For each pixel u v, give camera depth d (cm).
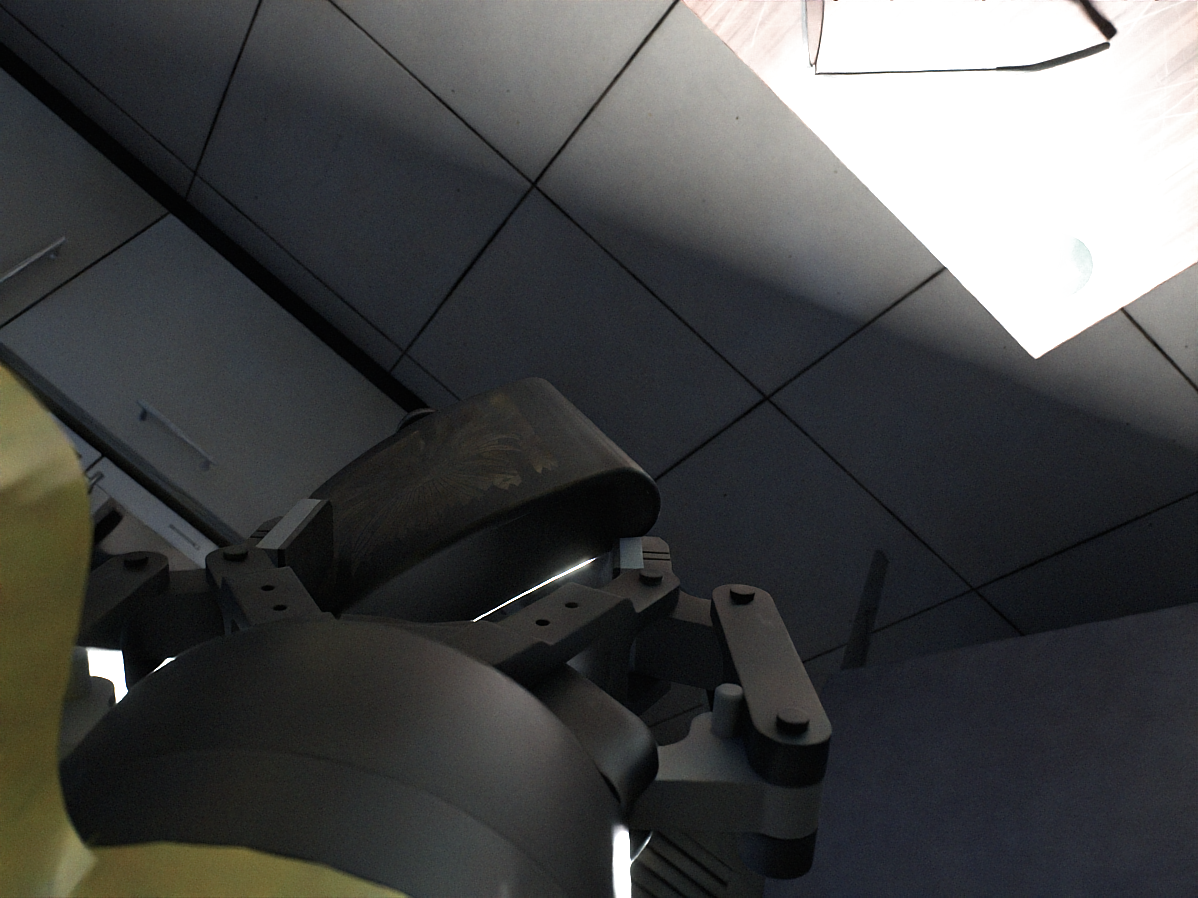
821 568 184.6
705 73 132.4
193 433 161.2
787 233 143.0
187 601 19.3
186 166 183.4
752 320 155.2
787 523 180.6
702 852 248.1
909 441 157.9
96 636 16.8
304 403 175.7
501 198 159.3
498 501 22.4
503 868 8.9
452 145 156.5
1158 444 140.5
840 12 49.9
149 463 155.1
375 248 177.6
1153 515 148.4
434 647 11.6
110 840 7.8
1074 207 51.4
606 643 17.7
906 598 180.7
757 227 144.3
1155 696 112.1
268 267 192.3
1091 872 101.6
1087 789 108.8
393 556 22.2
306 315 193.0
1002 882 107.7
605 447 24.1
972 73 49.2
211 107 171.5
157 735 9.4
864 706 143.5
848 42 50.7
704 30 128.7
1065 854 105.0
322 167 170.2
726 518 186.1
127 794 8.4
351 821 8.3
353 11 147.8
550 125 147.1
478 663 11.8
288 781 8.6
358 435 179.0
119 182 174.6
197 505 157.5
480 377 188.3
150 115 178.6
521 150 152.0
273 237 186.3
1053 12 46.0
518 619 16.7
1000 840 111.5
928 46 49.3
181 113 175.2
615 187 149.5
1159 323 129.2
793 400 162.0
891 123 52.5
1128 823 102.6
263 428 168.9
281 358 177.2
